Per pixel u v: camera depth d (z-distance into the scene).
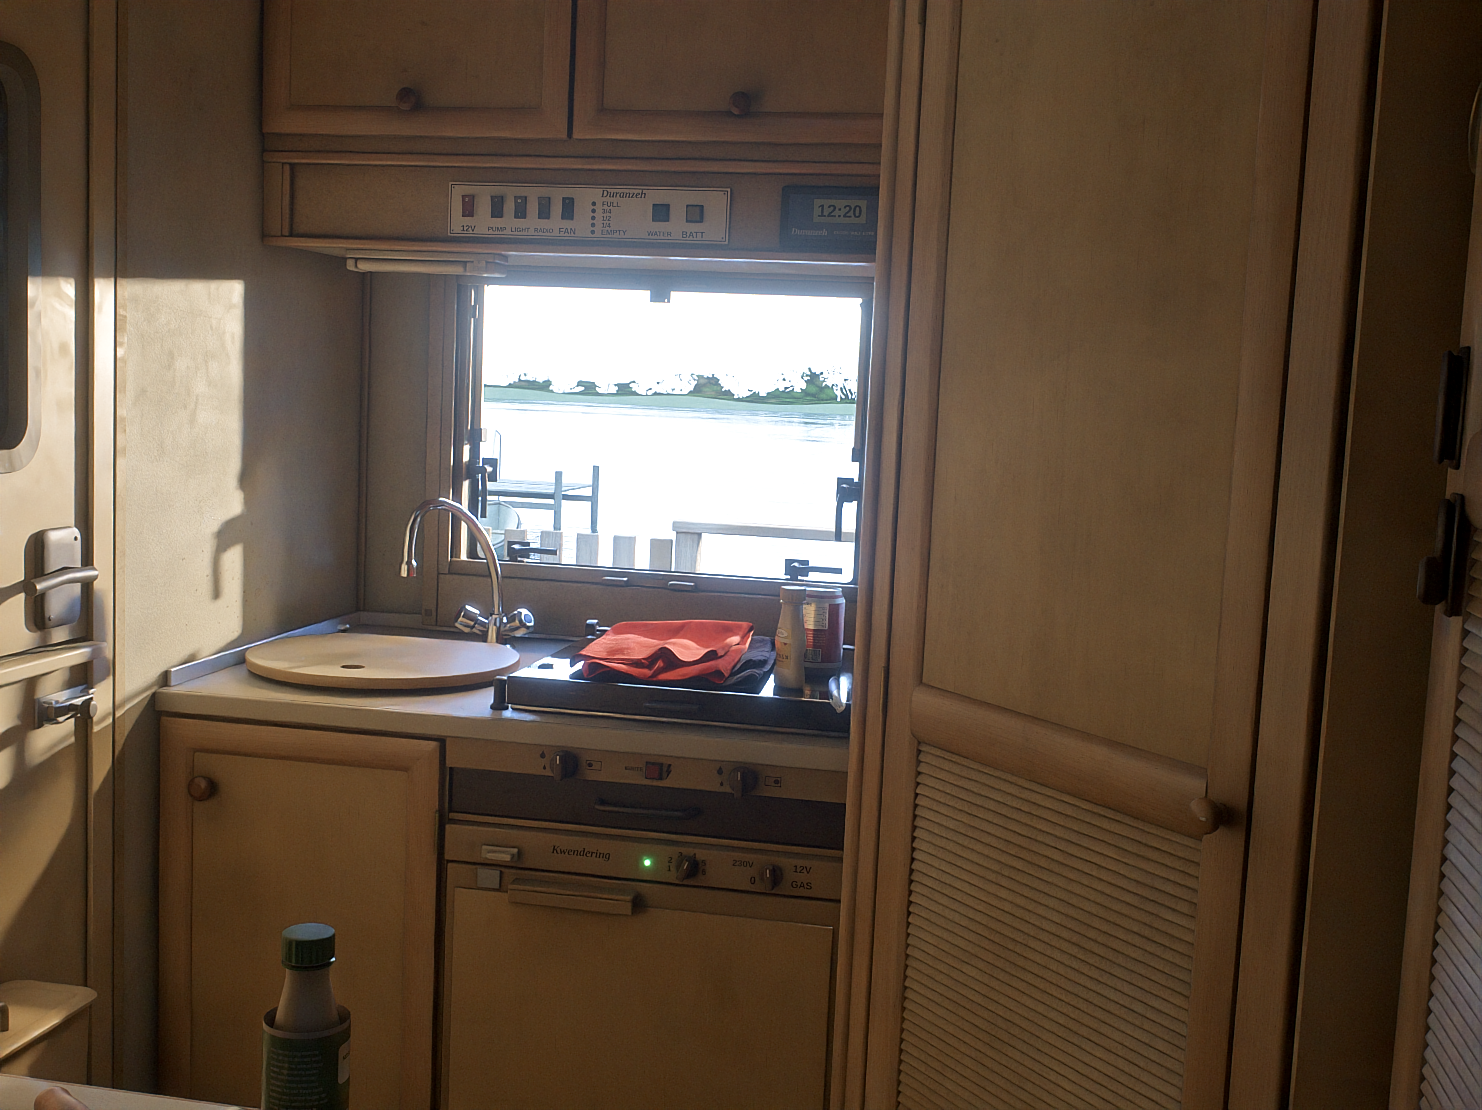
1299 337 1.262
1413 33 1.178
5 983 1.829
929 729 1.683
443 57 2.230
